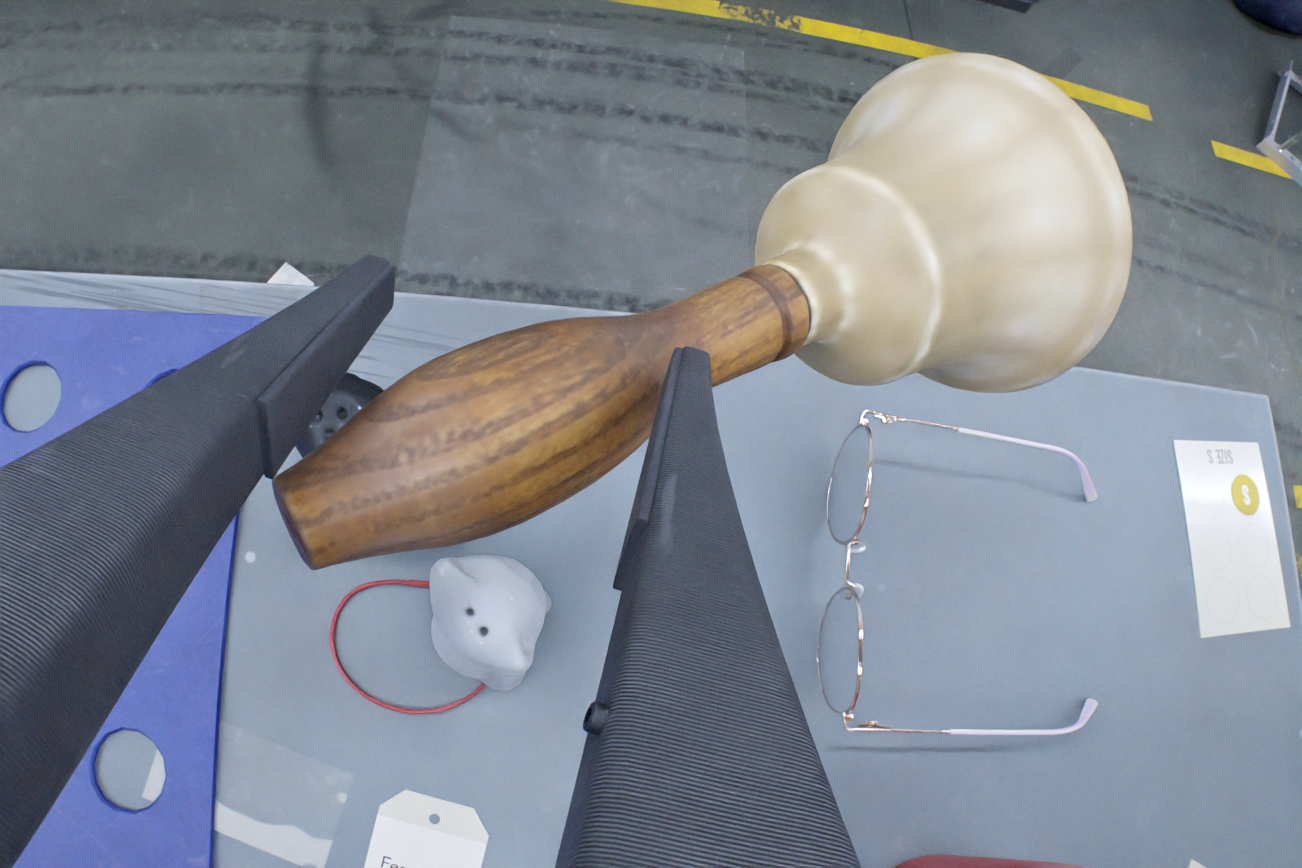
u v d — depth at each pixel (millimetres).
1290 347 1532
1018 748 324
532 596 218
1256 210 1647
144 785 269
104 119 1277
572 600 318
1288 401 1484
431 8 1443
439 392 95
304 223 1270
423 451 92
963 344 148
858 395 363
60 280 324
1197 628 354
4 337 308
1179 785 328
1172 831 320
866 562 340
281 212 1270
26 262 1176
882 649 329
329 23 1402
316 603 302
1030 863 233
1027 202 140
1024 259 142
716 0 1548
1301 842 327
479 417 95
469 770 292
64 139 1254
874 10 1612
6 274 320
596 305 1299
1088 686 337
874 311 137
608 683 63
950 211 134
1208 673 347
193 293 332
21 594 50
